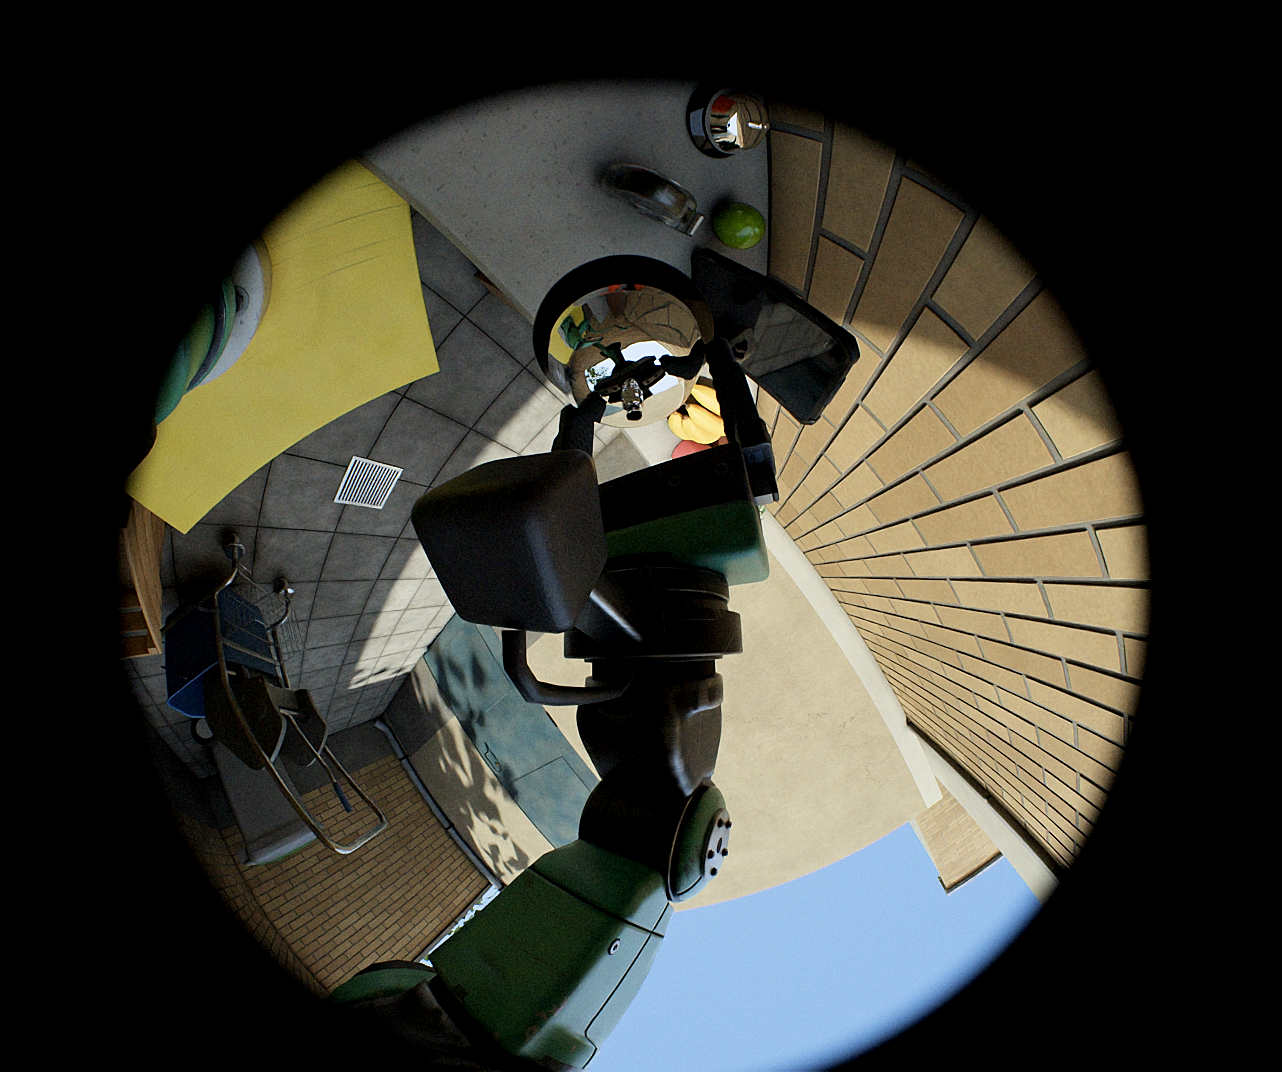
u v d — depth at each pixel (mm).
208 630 336
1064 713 164
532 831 1920
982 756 478
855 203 98
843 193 95
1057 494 118
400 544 1121
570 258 170
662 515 84
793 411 301
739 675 1404
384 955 873
